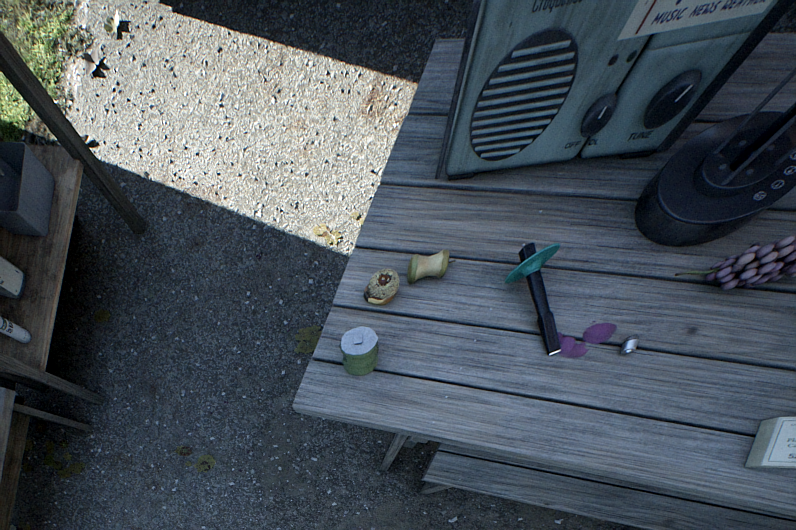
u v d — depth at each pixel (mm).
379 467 1221
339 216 1112
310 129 1089
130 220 1224
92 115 1250
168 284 1292
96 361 1425
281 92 1090
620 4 272
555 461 461
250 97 1114
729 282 371
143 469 1462
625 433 433
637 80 317
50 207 1057
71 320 1420
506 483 754
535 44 298
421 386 480
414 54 992
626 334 415
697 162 351
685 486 428
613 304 413
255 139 1132
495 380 457
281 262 1180
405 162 439
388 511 1240
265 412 1287
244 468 1348
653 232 386
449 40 407
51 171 1040
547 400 455
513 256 429
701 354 403
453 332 459
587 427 441
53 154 1029
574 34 291
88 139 1262
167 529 1486
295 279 1178
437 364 471
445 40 408
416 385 482
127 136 1232
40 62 1246
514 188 417
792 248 333
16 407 1161
